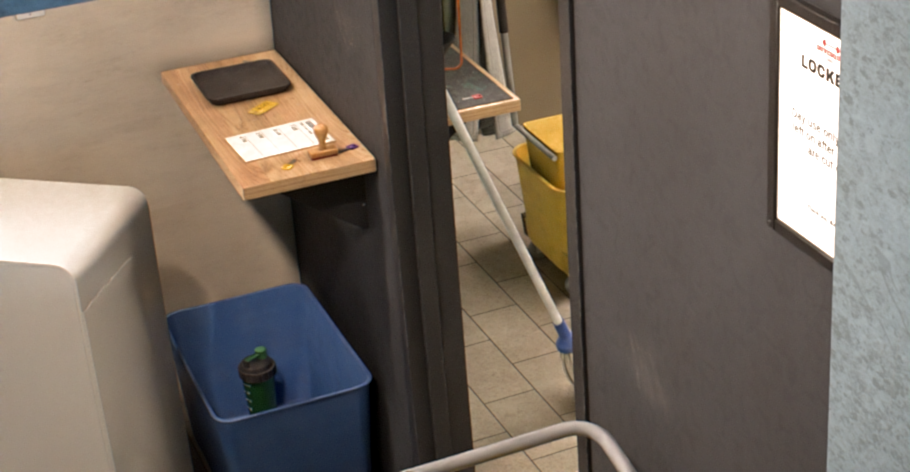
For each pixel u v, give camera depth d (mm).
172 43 4010
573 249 2691
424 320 3617
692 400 2440
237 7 4075
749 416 2294
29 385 3343
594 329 2705
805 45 1961
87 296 3284
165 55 4010
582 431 2599
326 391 4225
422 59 3423
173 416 3731
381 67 3384
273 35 4152
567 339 4269
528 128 4977
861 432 1245
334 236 4011
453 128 4072
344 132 3684
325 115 3770
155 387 3621
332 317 4197
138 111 4017
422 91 3447
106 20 3896
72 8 3839
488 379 4510
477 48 4991
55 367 3319
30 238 3320
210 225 4224
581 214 2655
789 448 2213
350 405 3847
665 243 2411
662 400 2532
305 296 4262
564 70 2580
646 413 2594
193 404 3996
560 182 4830
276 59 4085
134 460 3508
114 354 3407
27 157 3891
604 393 2724
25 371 3330
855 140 1173
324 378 4222
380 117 3485
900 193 1138
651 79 2345
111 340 3392
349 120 3694
